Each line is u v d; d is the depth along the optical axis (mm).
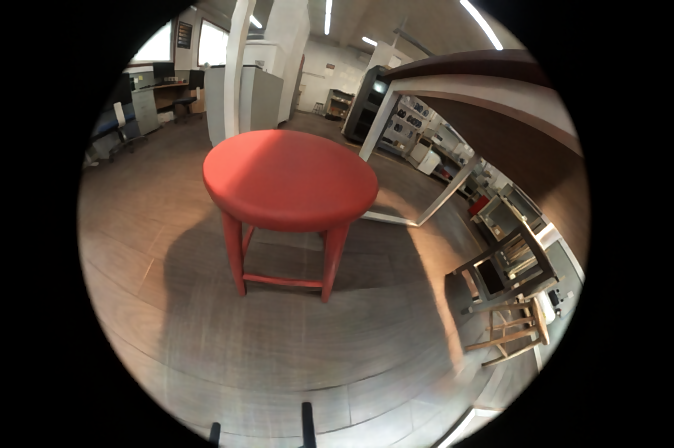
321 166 189
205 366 157
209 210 520
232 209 102
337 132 2490
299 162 179
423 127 2362
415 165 2614
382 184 1305
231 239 186
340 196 148
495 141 222
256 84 654
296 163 175
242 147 166
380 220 863
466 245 1140
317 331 367
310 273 510
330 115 3612
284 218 109
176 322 195
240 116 779
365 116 2223
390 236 808
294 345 313
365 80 1606
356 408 184
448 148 2706
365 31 1428
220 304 312
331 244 224
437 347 376
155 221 343
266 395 169
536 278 185
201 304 280
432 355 347
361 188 176
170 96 905
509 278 810
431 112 2064
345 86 3549
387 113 385
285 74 1070
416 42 975
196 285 309
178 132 948
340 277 536
